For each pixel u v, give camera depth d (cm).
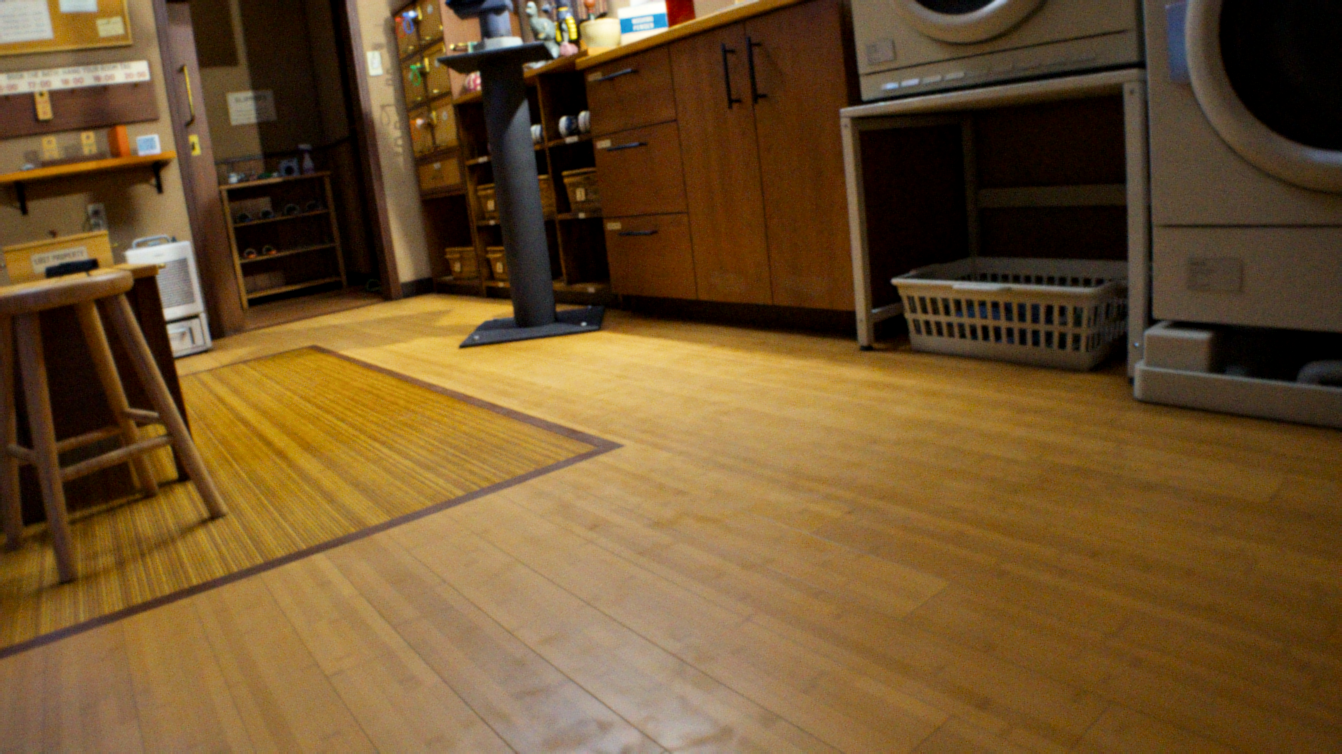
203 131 364.6
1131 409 124.4
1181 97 113.7
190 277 321.3
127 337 123.2
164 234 348.2
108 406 145.6
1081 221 188.2
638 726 68.2
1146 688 61.1
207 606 99.6
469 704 74.2
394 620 91.8
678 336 231.2
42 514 139.3
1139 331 133.3
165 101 341.4
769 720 66.5
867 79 174.6
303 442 172.1
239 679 81.9
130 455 121.5
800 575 90.3
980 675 67.4
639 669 76.8
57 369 139.6
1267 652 61.9
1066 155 187.3
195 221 354.8
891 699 66.5
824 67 183.7
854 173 177.3
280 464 158.2
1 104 301.7
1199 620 68.2
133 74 330.5
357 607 95.8
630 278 265.7
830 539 97.8
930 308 173.4
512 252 265.7
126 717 76.0
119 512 140.0
